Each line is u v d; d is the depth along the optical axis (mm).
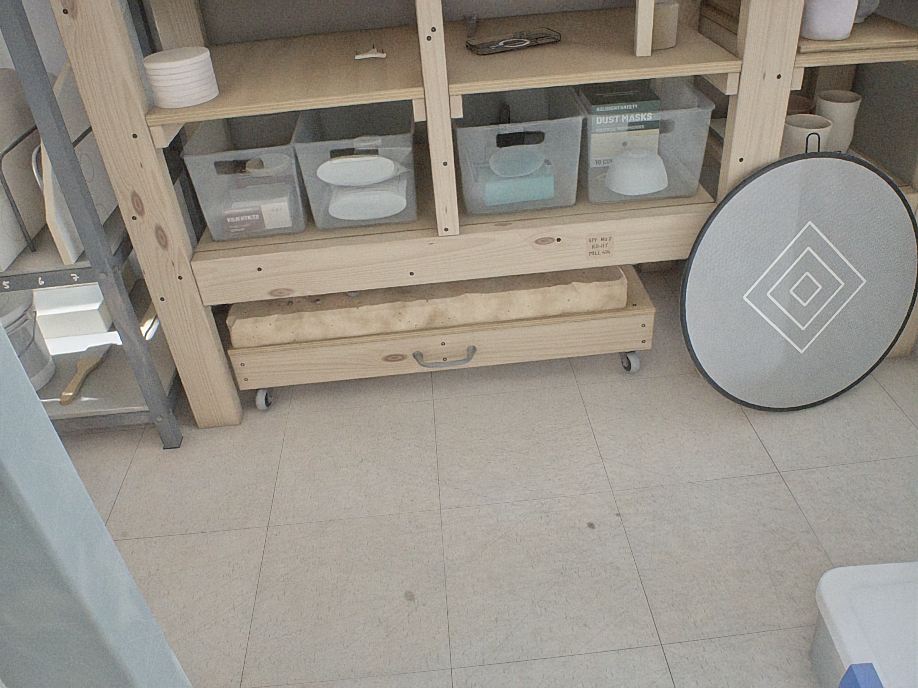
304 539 1251
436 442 1428
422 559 1200
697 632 1054
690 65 1159
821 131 1306
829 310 1362
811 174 1271
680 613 1082
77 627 306
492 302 1435
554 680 1011
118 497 1362
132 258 1818
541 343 1489
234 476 1388
